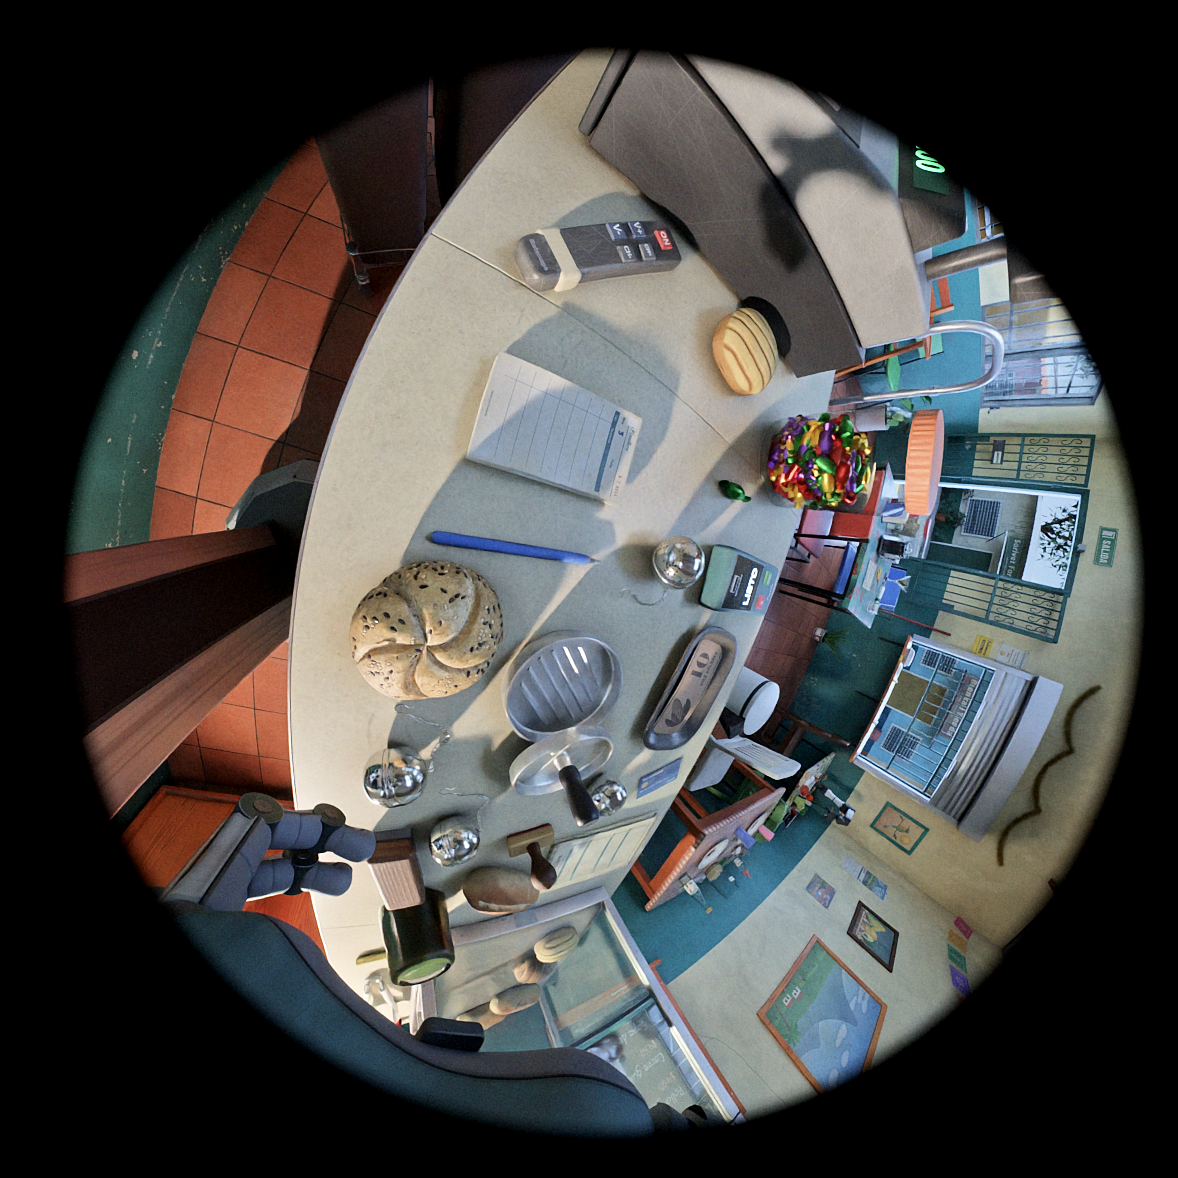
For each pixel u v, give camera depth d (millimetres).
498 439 181
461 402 172
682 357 242
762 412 315
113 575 155
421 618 158
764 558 392
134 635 170
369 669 151
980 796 1358
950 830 1509
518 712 259
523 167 125
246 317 451
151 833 391
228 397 500
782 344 282
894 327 191
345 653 177
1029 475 1477
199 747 631
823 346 255
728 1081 481
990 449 1766
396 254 510
